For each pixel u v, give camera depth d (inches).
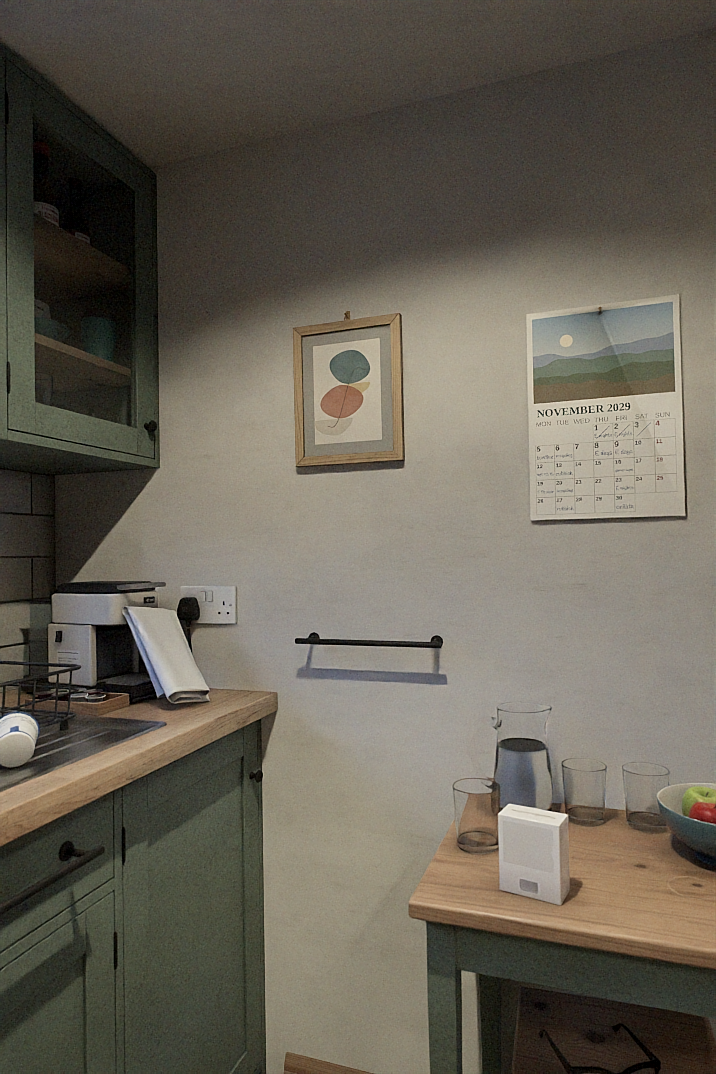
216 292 60.78
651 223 48.73
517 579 51.58
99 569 64.72
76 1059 37.95
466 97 53.38
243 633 59.42
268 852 58.33
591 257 50.08
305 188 57.96
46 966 35.80
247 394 59.59
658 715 48.16
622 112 49.49
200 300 61.33
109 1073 40.06
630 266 49.17
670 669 47.94
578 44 48.85
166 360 62.47
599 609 49.58
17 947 34.07
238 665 59.55
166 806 46.19
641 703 48.55
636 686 48.67
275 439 58.61
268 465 58.81
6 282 46.85
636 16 46.38
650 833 43.83
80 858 35.79
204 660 60.71
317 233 57.53
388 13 45.76
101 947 39.67
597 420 49.52
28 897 32.34
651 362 48.38
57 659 57.32
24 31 46.77
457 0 44.78
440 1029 35.95
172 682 51.50
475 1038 52.20
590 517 49.52
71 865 35.07
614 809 47.98
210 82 52.12
